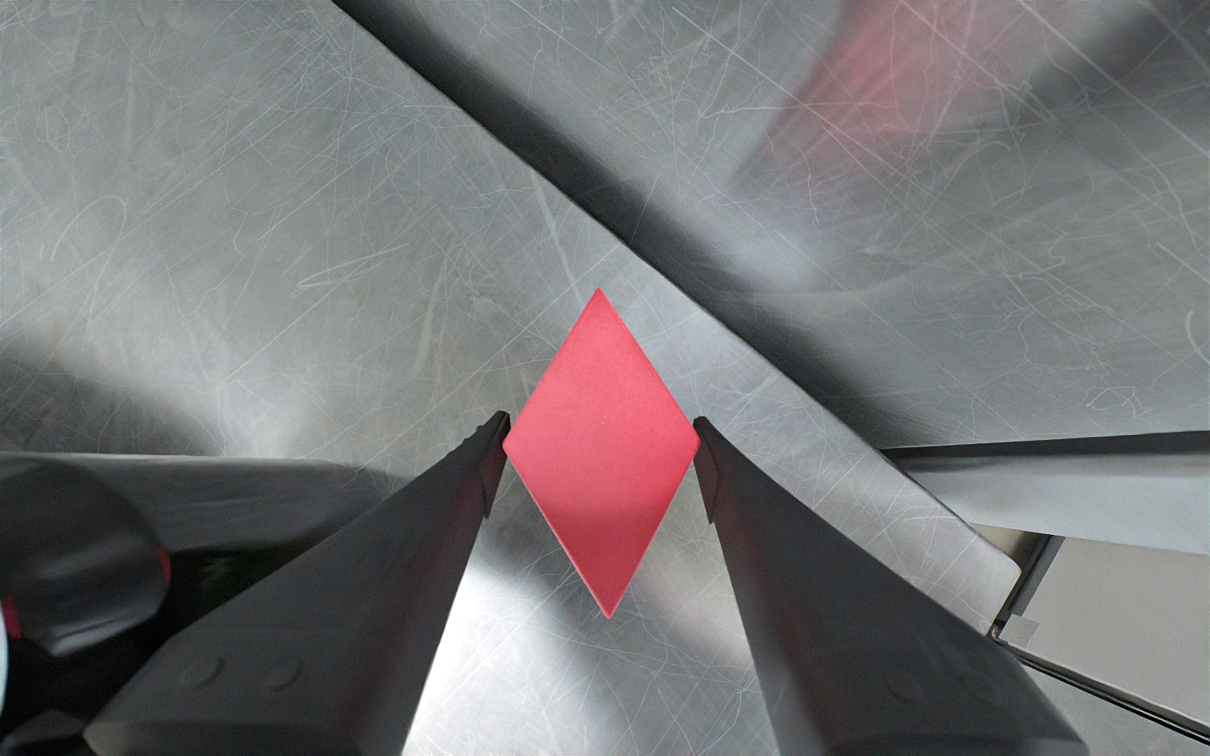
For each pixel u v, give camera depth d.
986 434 0.160
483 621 0.169
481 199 0.198
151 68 0.195
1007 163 0.092
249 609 0.070
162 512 0.080
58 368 0.171
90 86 0.191
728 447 0.126
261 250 0.186
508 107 0.204
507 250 0.195
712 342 0.195
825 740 0.060
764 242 0.159
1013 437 0.152
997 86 0.083
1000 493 0.185
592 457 0.129
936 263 0.120
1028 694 0.062
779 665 0.075
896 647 0.067
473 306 0.189
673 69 0.128
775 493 0.105
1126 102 0.074
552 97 0.176
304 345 0.180
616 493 0.128
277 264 0.185
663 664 0.171
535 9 0.146
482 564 0.172
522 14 0.151
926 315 0.136
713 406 0.190
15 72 0.190
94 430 0.169
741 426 0.190
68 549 0.066
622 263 0.198
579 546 0.125
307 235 0.188
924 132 0.097
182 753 0.060
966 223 0.107
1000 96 0.084
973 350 0.135
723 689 0.172
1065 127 0.081
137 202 0.185
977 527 1.125
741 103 0.122
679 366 0.192
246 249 0.185
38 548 0.064
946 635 0.069
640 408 0.133
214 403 0.174
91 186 0.184
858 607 0.074
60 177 0.184
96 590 0.067
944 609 0.075
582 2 0.131
